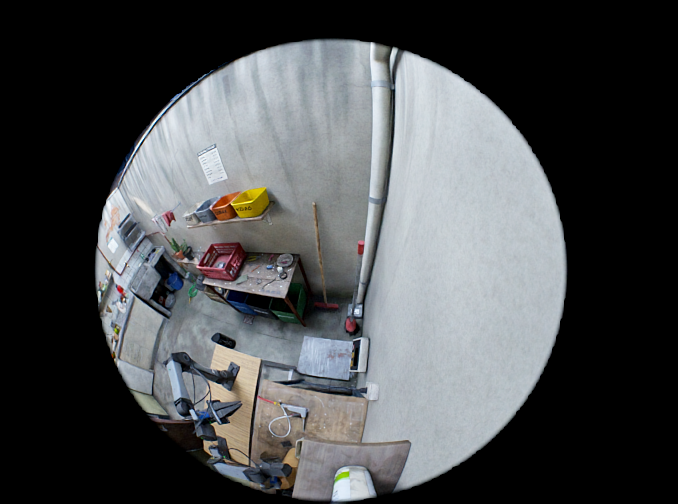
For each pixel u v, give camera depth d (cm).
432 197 25.3
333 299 187.0
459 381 11.9
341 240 114.1
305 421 52.7
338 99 40.9
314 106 44.7
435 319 22.8
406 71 14.4
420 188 30.9
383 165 59.1
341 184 79.1
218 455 21.1
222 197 86.8
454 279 18.6
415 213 35.6
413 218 37.3
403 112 30.2
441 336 19.6
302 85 34.8
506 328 7.6
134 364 69.6
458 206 17.0
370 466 11.5
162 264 188.8
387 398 36.0
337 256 129.0
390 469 10.1
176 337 153.6
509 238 8.2
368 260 113.6
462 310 15.7
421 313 29.0
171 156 54.7
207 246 143.0
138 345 92.1
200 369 46.7
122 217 80.0
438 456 6.1
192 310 183.2
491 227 10.8
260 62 18.4
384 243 80.6
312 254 131.4
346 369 131.8
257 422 50.2
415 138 27.8
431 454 7.6
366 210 90.5
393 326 48.7
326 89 36.7
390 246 65.7
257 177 78.8
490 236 11.1
